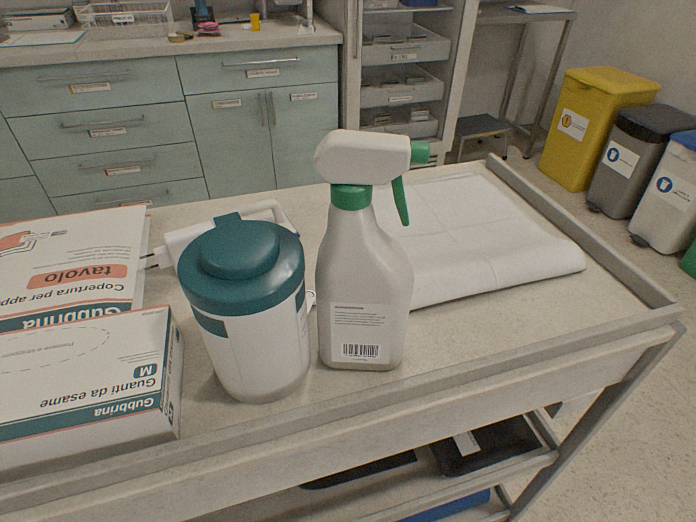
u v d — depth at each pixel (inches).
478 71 107.14
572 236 24.75
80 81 62.50
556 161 98.67
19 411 13.29
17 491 12.78
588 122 87.46
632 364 21.69
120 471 13.57
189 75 66.50
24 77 60.06
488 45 103.34
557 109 94.78
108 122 65.96
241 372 14.76
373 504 27.69
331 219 13.03
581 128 89.54
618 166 83.32
